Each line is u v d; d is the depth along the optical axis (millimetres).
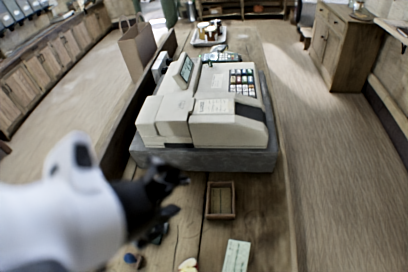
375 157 1543
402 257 1006
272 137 564
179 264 469
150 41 1043
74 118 2490
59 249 118
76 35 3584
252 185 591
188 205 576
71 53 3511
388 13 1509
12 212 103
